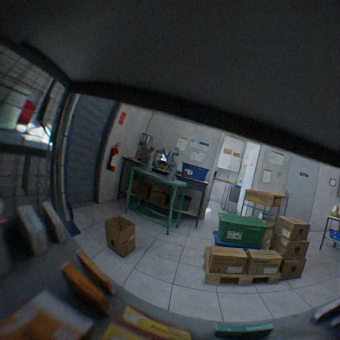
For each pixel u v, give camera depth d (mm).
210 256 1119
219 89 131
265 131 190
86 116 839
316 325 103
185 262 1194
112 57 71
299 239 1459
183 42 75
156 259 1005
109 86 123
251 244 1402
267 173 3515
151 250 1114
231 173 6233
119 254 665
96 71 81
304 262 1373
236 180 6257
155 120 2857
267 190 3480
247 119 184
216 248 1185
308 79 93
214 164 3167
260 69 95
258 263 1170
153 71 108
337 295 842
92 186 1160
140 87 140
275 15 51
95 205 1103
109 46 52
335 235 2215
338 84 87
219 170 6090
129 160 2025
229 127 175
